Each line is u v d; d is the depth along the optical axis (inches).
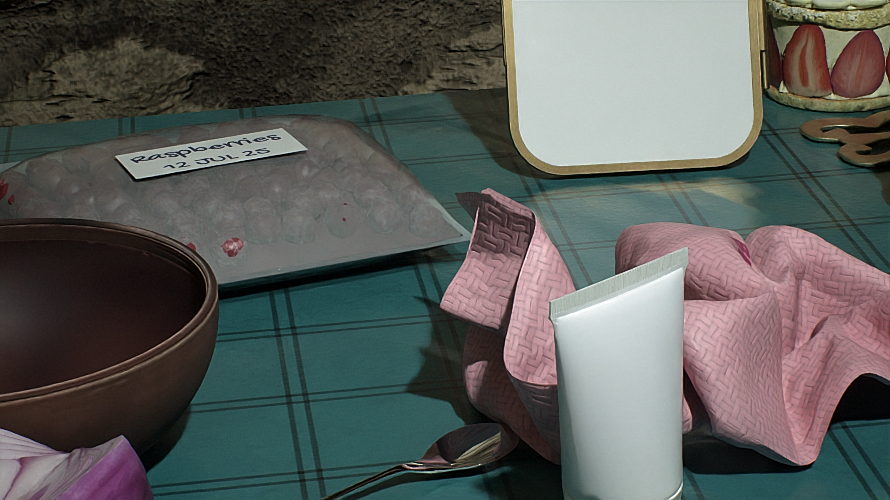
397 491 29.03
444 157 41.08
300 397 31.78
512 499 28.71
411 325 34.00
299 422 31.03
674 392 26.92
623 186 39.30
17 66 50.39
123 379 27.57
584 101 39.62
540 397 28.14
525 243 29.38
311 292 35.36
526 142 39.57
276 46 51.19
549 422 28.40
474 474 29.39
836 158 40.22
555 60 39.58
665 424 26.80
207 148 37.03
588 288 26.09
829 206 38.00
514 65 39.50
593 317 26.09
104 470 24.98
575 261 36.14
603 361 26.15
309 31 51.18
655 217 37.83
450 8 51.67
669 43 39.69
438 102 44.13
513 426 29.66
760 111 39.76
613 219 37.82
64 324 32.38
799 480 28.88
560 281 28.86
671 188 39.11
